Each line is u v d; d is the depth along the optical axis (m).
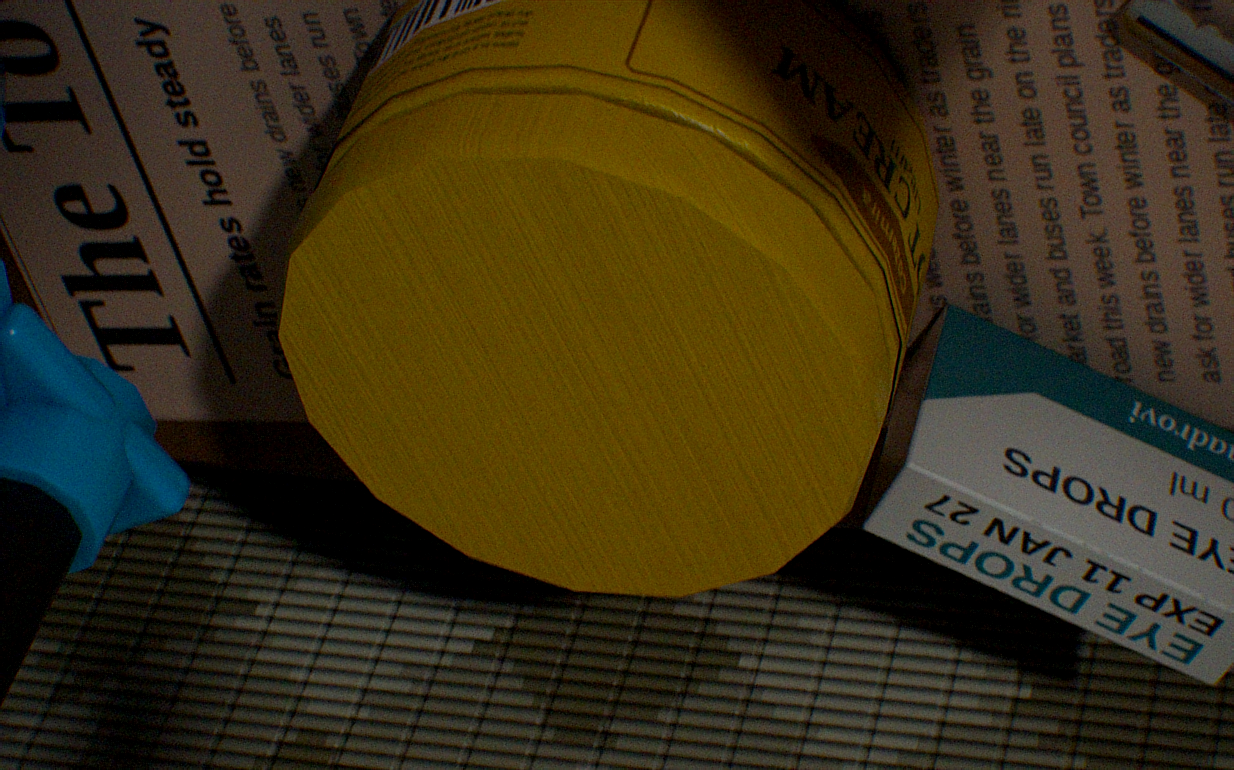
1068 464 0.496
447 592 0.608
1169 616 0.494
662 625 0.595
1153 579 0.489
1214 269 0.490
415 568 0.614
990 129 0.481
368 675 0.596
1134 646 0.501
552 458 0.478
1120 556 0.488
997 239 0.497
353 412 0.482
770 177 0.446
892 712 0.572
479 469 0.484
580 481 0.480
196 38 0.510
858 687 0.577
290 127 0.519
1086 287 0.499
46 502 0.463
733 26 0.456
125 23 0.512
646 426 0.468
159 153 0.531
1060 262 0.497
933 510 0.490
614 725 0.579
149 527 0.632
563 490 0.483
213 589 0.617
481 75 0.449
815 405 0.456
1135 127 0.474
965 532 0.492
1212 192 0.479
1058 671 0.574
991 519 0.489
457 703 0.588
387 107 0.458
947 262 0.503
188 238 0.544
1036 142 0.481
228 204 0.535
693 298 0.447
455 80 0.451
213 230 0.541
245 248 0.542
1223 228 0.483
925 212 0.479
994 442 0.494
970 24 0.468
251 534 0.627
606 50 0.448
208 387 0.570
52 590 0.461
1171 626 0.495
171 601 0.617
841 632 0.587
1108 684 0.570
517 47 0.451
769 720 0.575
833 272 0.446
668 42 0.450
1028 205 0.490
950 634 0.583
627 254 0.444
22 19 0.517
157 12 0.508
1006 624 0.583
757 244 0.437
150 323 0.562
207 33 0.509
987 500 0.486
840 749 0.568
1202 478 0.504
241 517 0.630
